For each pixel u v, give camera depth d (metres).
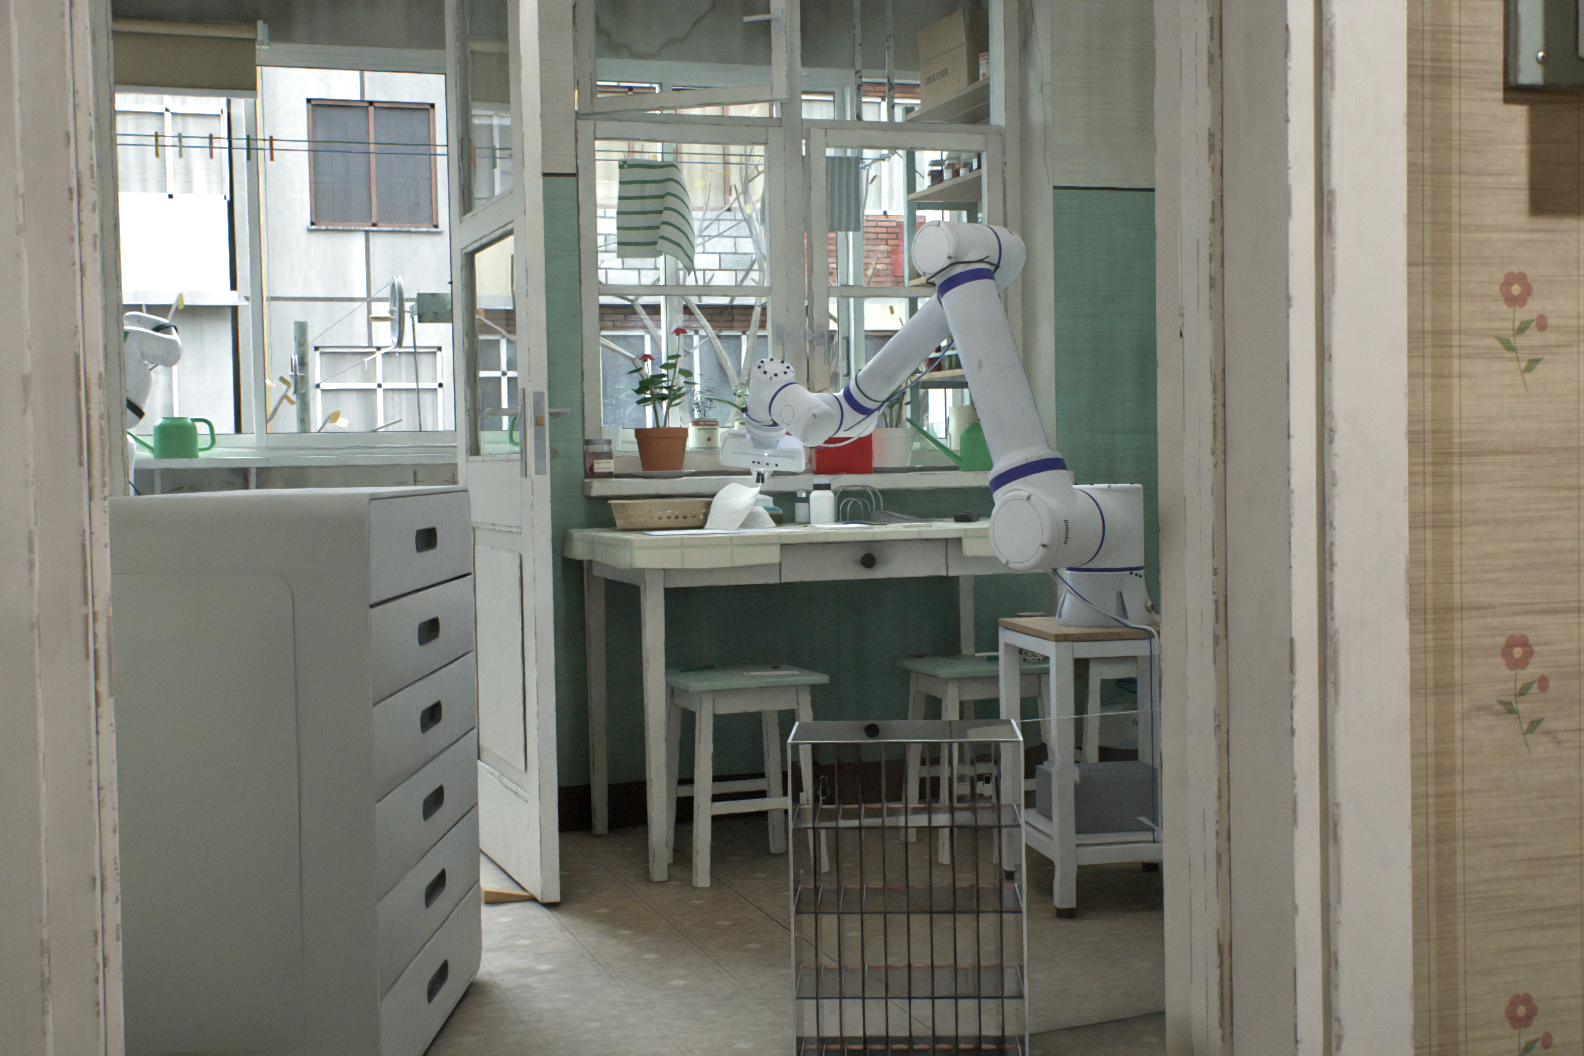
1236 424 1.469
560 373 4.901
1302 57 1.396
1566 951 1.487
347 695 2.740
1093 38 5.320
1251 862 1.469
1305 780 1.415
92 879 1.164
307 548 2.733
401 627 2.944
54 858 1.157
